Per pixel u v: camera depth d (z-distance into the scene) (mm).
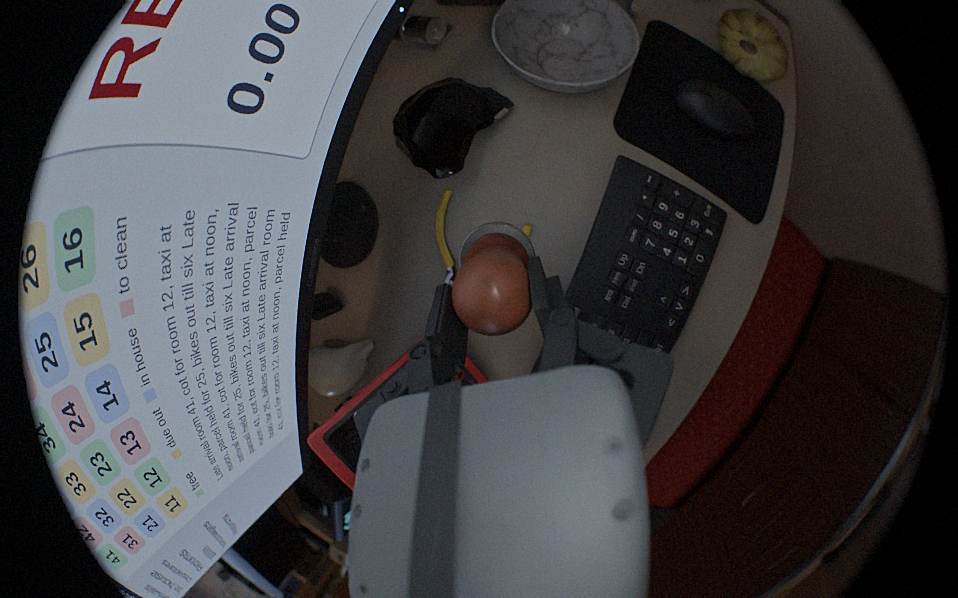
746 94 174
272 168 119
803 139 315
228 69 60
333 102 134
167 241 72
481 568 50
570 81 223
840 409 393
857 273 429
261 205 123
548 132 253
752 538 501
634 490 55
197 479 103
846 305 486
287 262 163
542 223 278
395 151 291
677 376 281
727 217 227
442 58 250
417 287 325
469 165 278
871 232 257
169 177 61
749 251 227
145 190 51
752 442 826
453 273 305
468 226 295
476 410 89
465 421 87
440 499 66
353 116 159
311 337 387
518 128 258
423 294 326
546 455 69
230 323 128
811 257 708
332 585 484
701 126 201
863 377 316
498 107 245
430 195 295
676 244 236
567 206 268
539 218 277
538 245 284
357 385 387
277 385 189
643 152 235
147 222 57
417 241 311
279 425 201
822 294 681
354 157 303
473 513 62
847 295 486
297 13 70
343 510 360
